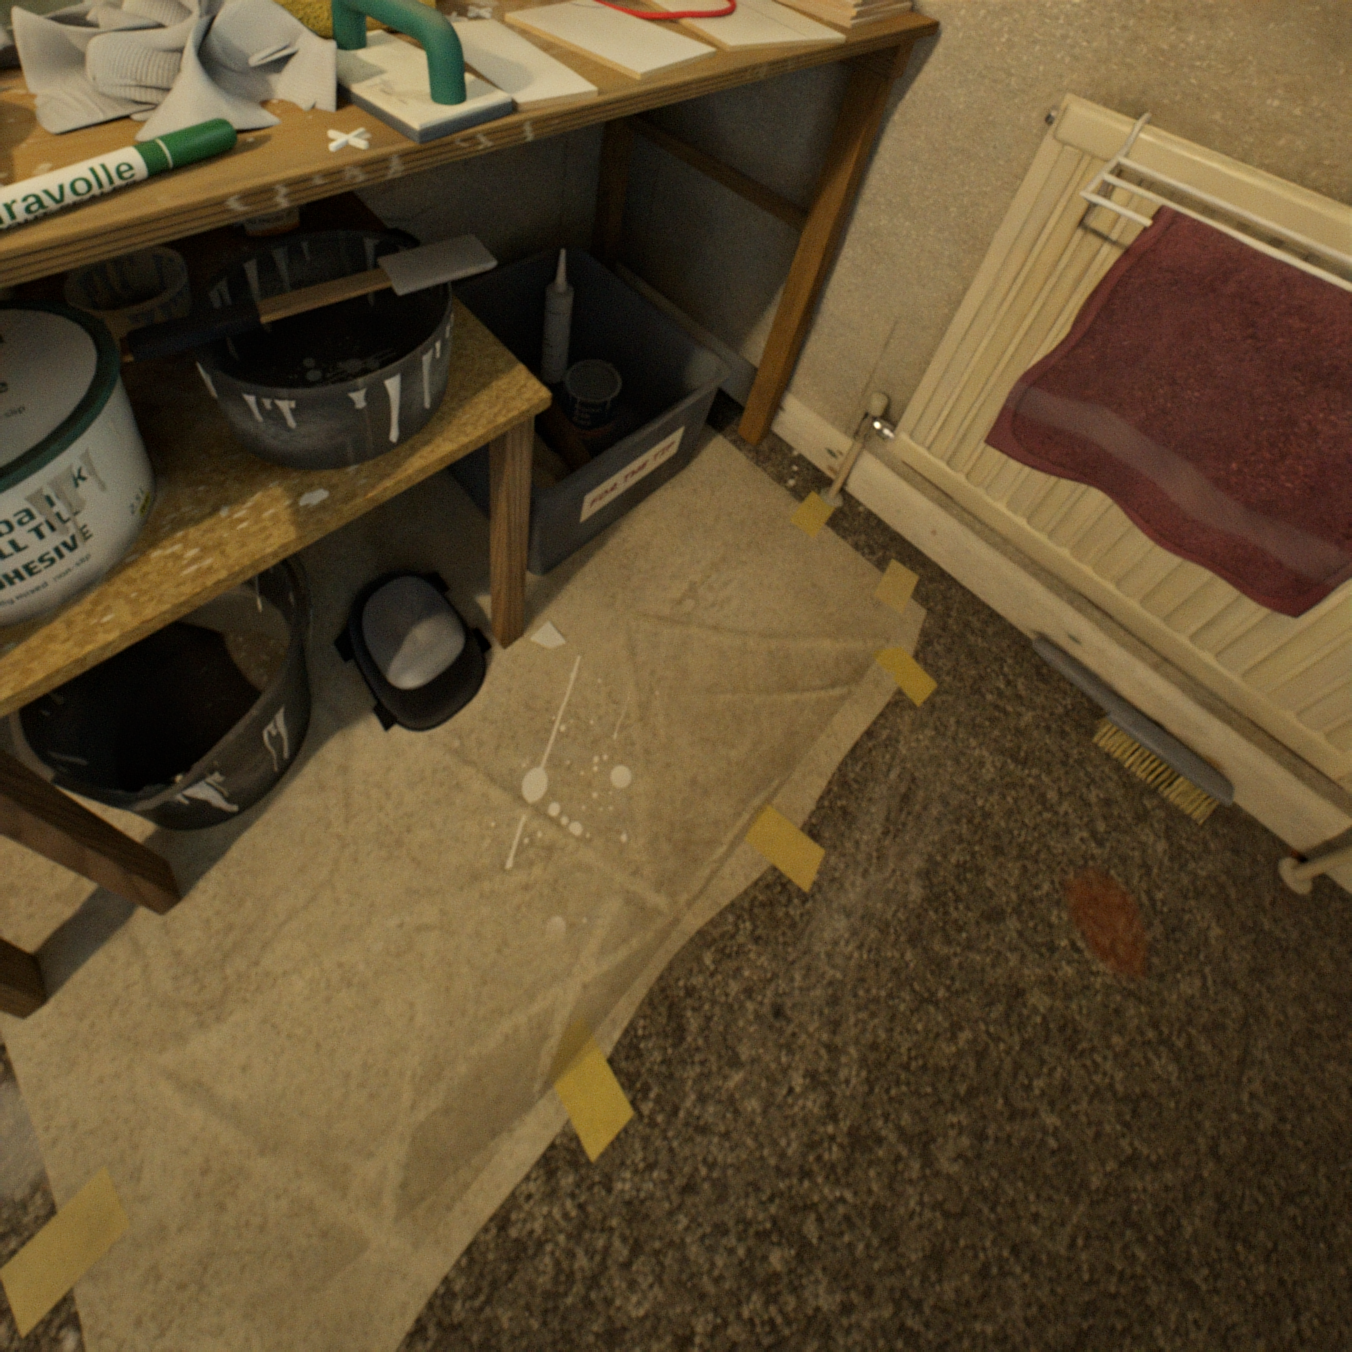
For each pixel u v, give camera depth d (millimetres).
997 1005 655
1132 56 701
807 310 1063
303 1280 459
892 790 813
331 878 668
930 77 868
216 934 617
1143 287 556
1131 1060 627
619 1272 487
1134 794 838
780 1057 607
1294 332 493
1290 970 697
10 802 421
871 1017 638
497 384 627
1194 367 555
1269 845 802
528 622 921
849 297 1071
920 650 967
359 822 711
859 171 931
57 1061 528
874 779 821
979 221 881
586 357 1323
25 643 391
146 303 559
